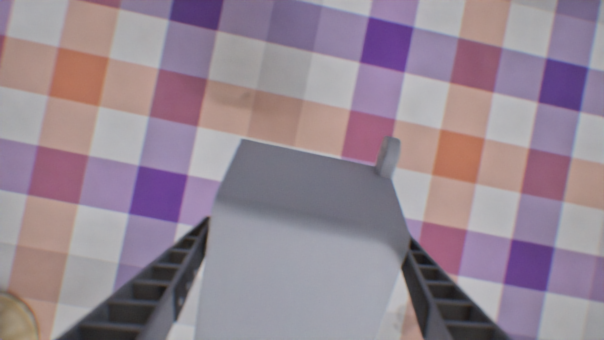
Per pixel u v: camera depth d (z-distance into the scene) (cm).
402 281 41.7
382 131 41.6
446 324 13.4
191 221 40.1
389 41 41.7
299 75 41.0
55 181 39.2
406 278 17.4
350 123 41.3
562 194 43.0
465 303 14.6
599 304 43.3
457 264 42.1
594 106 43.3
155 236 39.9
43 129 39.1
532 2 42.8
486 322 13.8
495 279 42.4
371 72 41.5
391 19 41.7
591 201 43.2
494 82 42.5
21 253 38.9
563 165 43.0
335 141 41.2
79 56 39.4
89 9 39.5
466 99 42.2
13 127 38.9
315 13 41.1
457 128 42.2
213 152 40.3
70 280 39.3
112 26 39.6
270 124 40.7
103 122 39.5
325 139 41.1
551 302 42.9
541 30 42.9
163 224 39.9
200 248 17.6
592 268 43.2
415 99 41.8
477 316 14.3
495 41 42.5
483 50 42.4
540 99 42.8
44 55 39.1
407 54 41.8
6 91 38.9
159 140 39.9
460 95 42.2
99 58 39.5
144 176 39.8
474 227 42.3
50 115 39.2
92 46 39.5
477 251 42.3
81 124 39.4
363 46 41.5
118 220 39.6
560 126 43.0
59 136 39.2
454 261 42.1
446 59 42.1
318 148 41.1
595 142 43.3
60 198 39.2
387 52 41.6
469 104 42.3
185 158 40.1
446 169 42.1
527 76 42.7
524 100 42.7
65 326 39.2
